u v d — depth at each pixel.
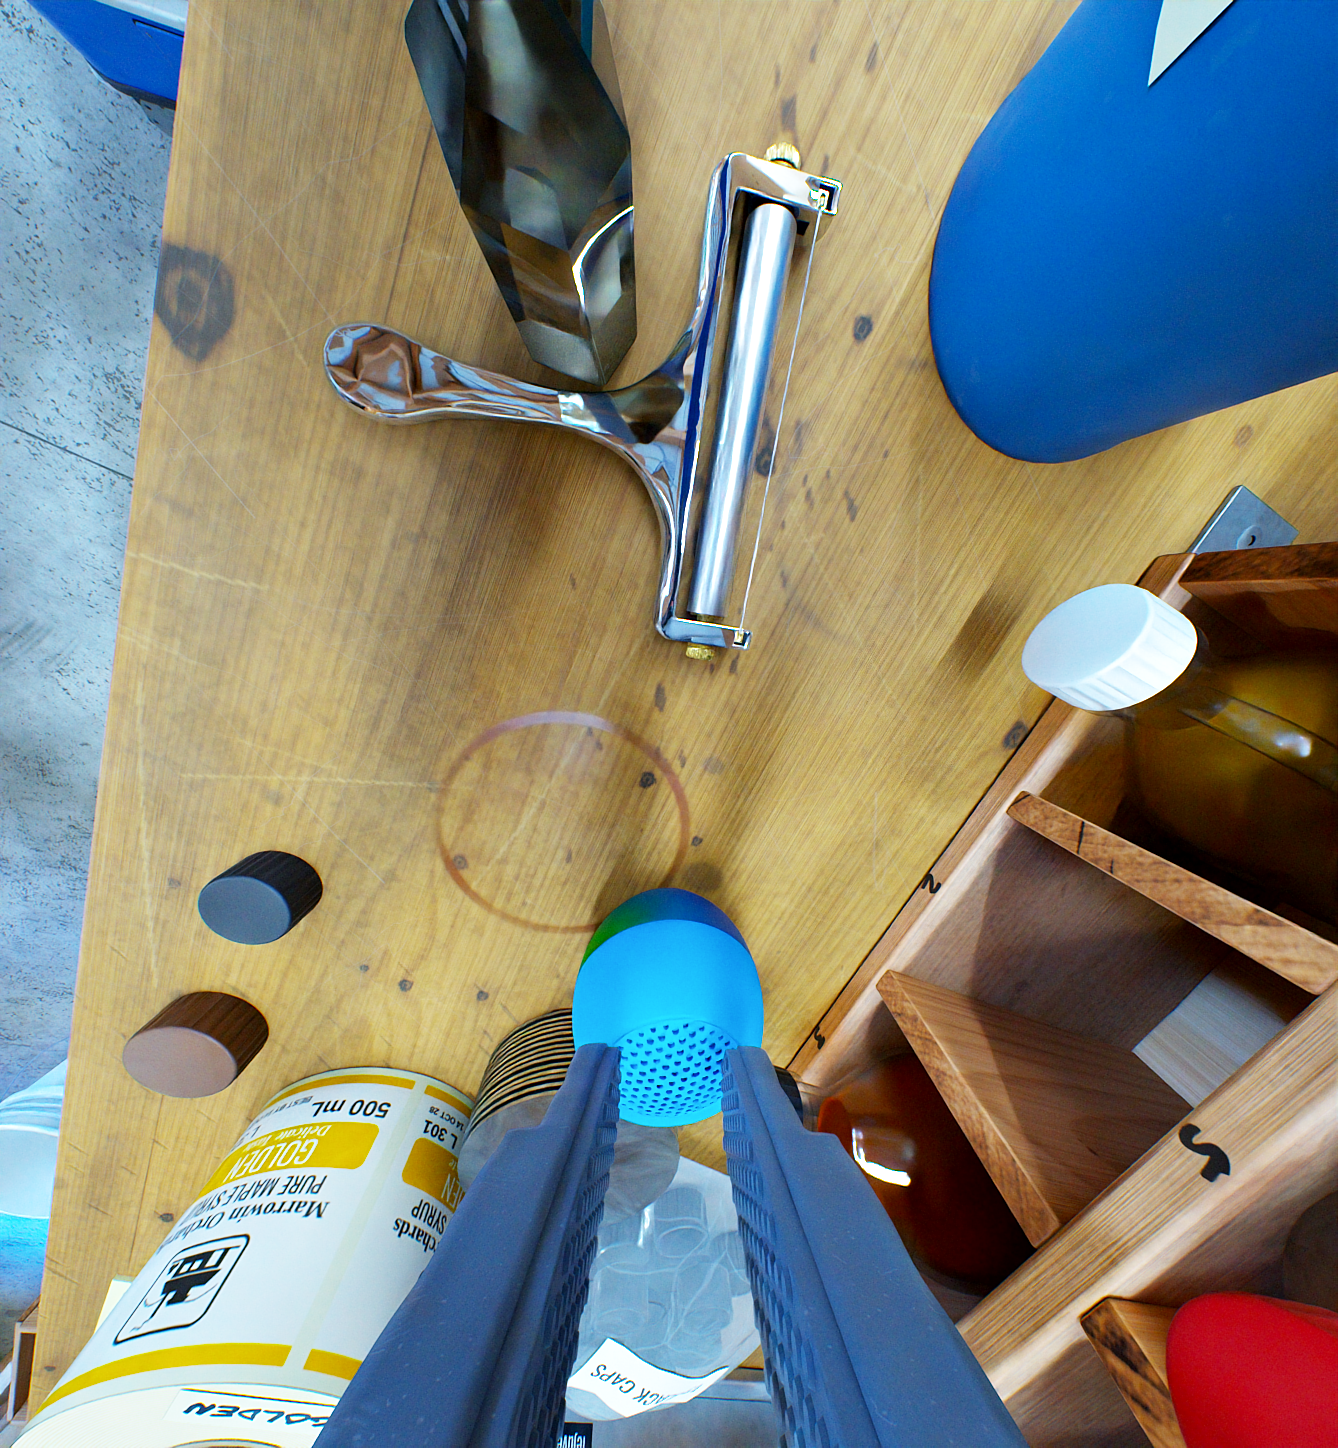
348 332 0.115
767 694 0.166
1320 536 0.165
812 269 0.126
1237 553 0.140
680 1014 0.128
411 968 0.191
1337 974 0.094
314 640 0.145
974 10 0.112
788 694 0.166
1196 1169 0.100
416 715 0.156
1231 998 0.212
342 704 0.153
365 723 0.155
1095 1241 0.110
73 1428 0.124
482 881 0.180
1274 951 0.103
